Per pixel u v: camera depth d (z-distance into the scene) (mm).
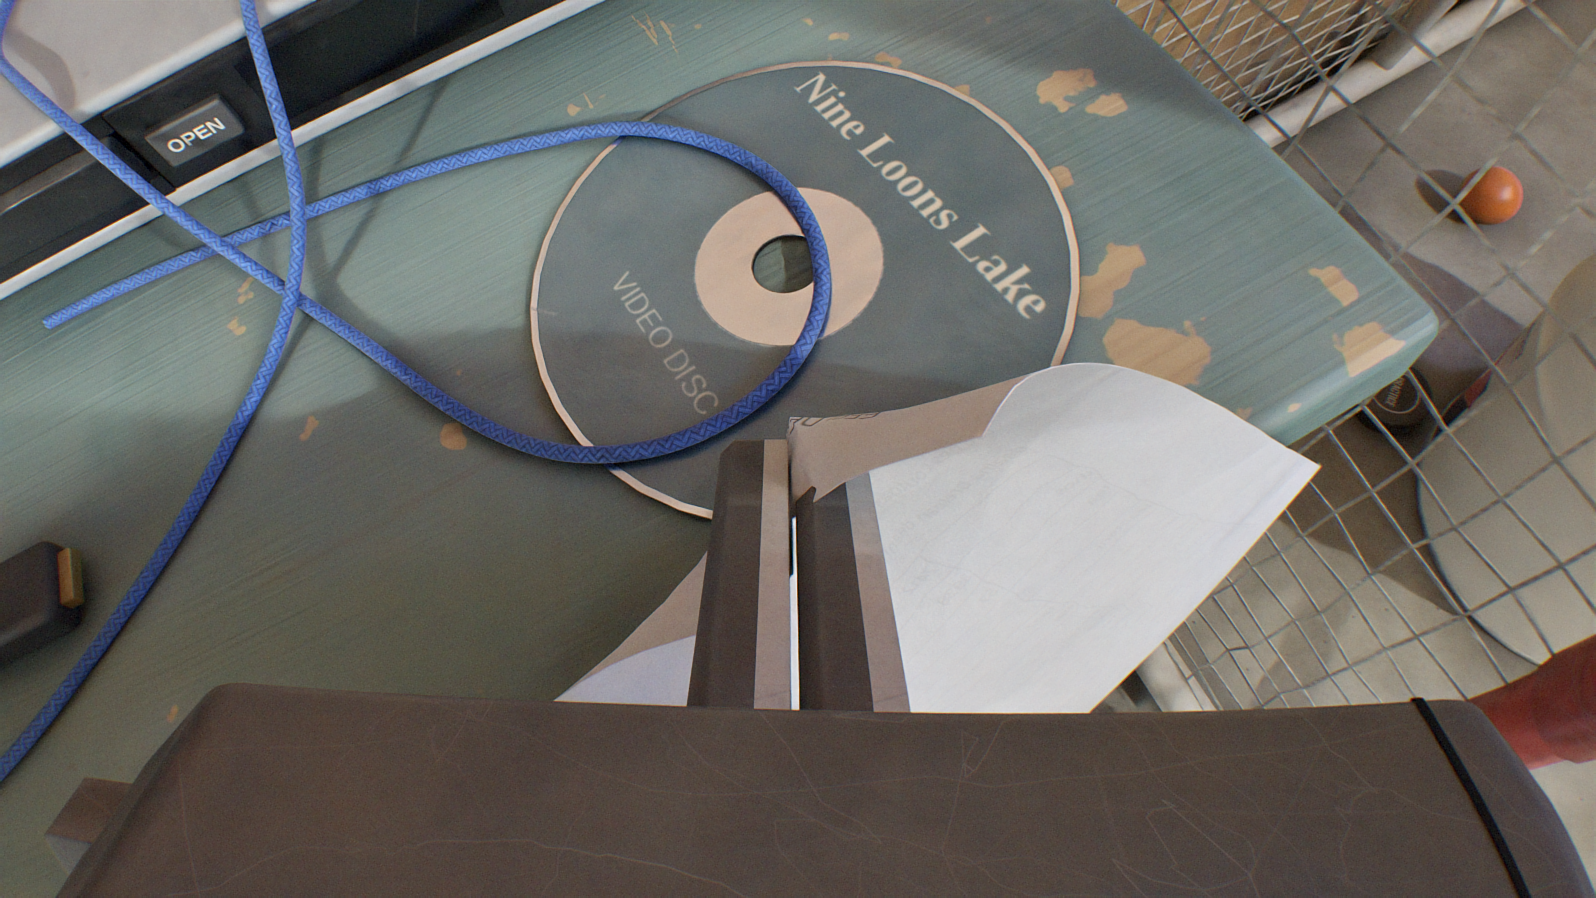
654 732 62
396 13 234
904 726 61
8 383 252
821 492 108
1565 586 653
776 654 84
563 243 223
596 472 193
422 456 206
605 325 209
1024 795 55
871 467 102
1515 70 1031
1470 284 929
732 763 60
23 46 246
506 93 256
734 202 217
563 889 53
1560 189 947
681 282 209
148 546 213
